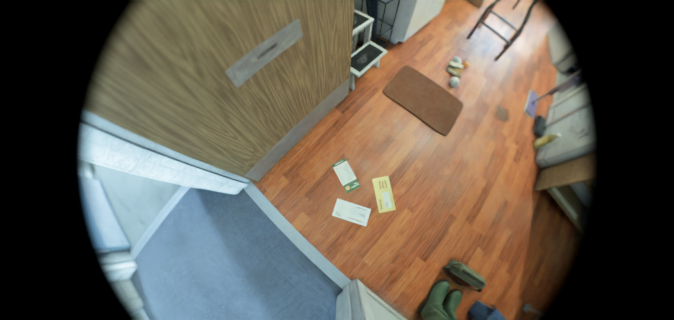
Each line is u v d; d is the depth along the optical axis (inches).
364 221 42.20
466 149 46.92
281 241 41.14
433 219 41.94
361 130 48.80
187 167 24.84
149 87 12.71
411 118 49.70
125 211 42.56
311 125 47.13
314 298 37.30
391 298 36.94
